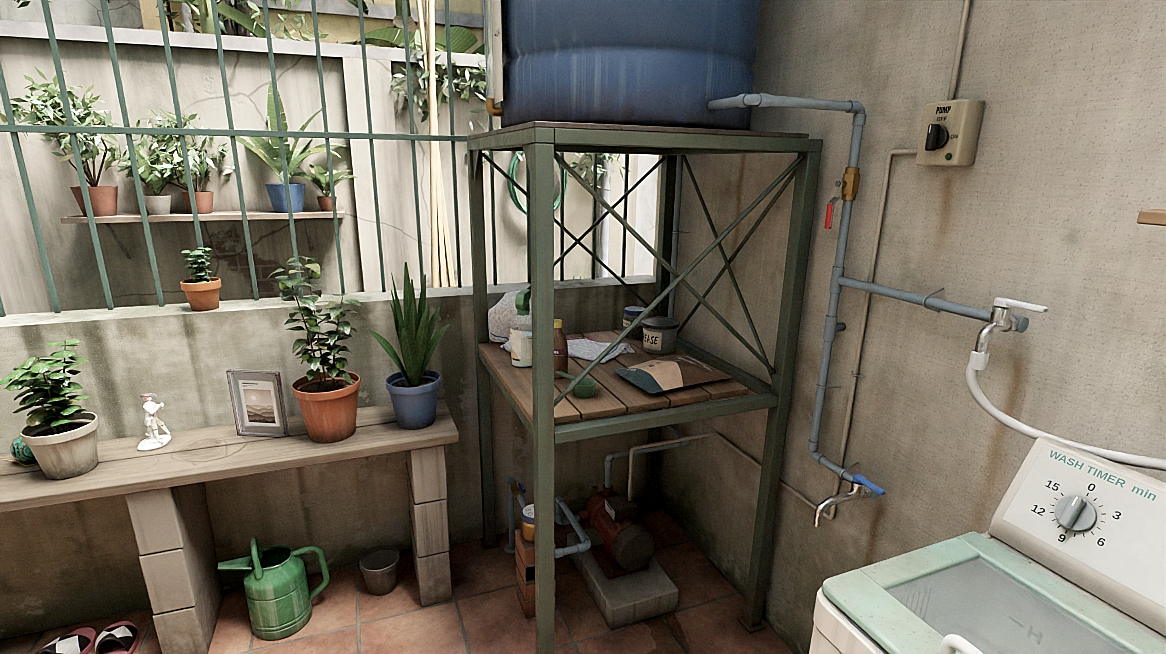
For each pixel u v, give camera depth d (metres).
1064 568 0.818
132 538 1.722
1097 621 0.718
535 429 1.302
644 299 2.159
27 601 1.660
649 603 1.772
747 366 1.764
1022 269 0.999
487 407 1.965
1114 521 0.783
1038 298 0.980
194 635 1.575
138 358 1.601
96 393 1.585
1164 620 0.712
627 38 1.183
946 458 1.169
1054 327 0.960
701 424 2.044
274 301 1.774
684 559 2.072
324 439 1.613
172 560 1.499
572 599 1.872
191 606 1.551
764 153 1.600
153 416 1.569
